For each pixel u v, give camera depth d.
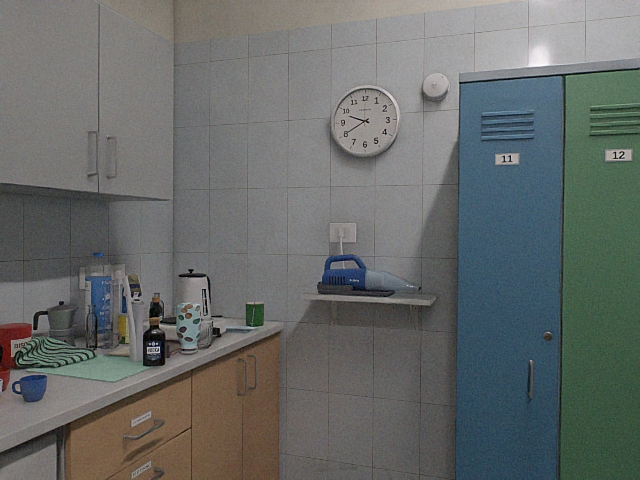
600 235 1.513
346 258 2.147
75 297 1.975
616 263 1.500
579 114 1.527
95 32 1.648
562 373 1.548
